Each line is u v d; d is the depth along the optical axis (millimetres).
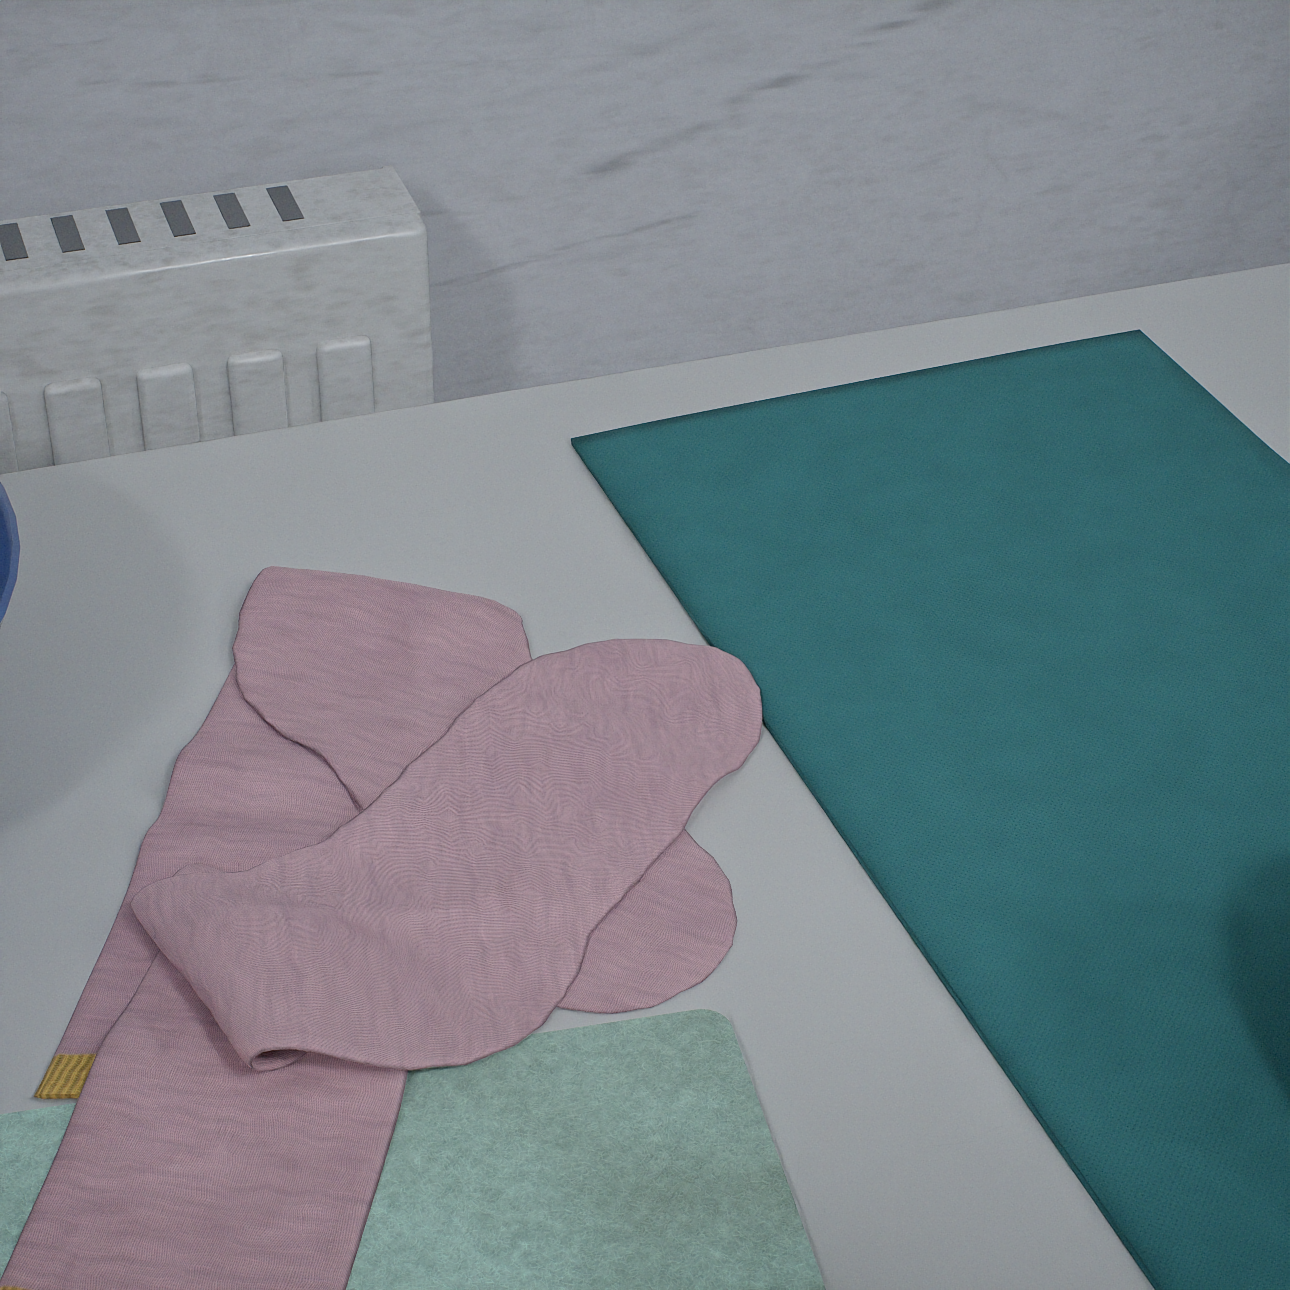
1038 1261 613
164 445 947
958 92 1078
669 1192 624
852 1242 617
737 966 694
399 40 981
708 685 791
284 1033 633
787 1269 605
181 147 976
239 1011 642
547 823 735
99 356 922
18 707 783
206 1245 605
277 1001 643
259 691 784
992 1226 621
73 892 715
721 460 896
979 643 812
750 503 874
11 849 730
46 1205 615
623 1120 643
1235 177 1152
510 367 1081
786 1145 642
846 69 1054
